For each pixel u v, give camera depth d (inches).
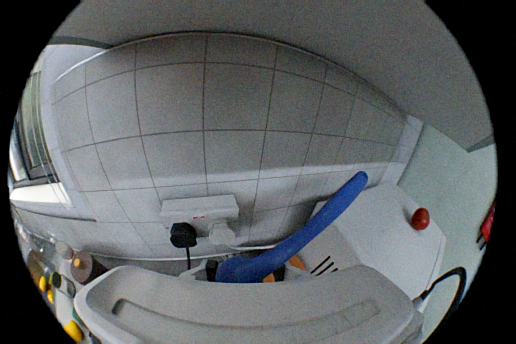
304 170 12.40
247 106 8.04
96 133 5.54
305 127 9.95
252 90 7.56
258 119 8.69
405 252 6.58
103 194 7.76
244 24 4.35
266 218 14.78
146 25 2.86
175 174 9.09
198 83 6.51
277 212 14.73
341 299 2.07
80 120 4.50
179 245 9.20
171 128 7.40
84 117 4.59
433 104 3.91
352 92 9.16
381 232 8.69
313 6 2.16
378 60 4.06
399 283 4.61
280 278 4.40
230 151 9.40
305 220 17.77
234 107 7.86
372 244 7.81
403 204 11.95
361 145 13.06
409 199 12.94
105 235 9.88
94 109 4.75
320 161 12.39
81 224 8.03
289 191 13.38
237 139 9.07
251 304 2.33
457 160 9.33
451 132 4.66
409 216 10.13
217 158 9.41
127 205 9.07
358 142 12.63
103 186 7.47
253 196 12.35
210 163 9.45
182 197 10.30
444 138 12.52
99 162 6.52
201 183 10.12
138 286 2.16
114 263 11.43
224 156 9.48
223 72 6.54
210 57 5.86
